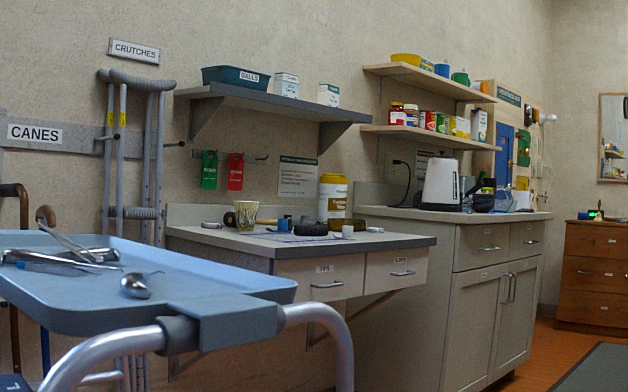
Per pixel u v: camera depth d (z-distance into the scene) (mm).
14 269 657
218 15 1838
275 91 1921
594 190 3941
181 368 1681
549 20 4220
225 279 709
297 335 2141
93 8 1518
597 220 3628
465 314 2083
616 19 3838
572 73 4127
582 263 3564
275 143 2036
